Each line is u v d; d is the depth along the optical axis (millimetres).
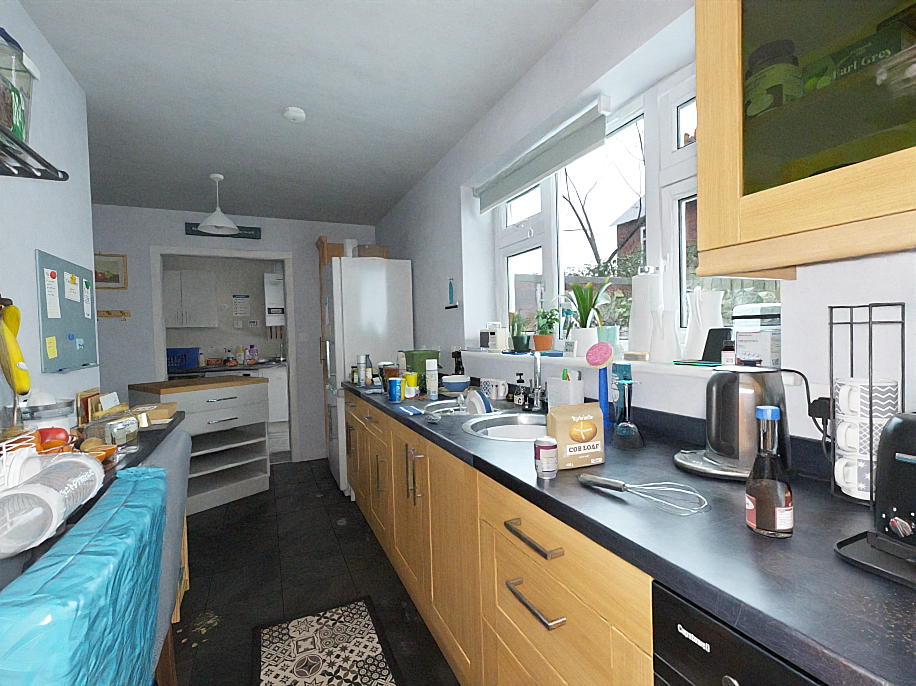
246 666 1631
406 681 1539
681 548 655
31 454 599
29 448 598
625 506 815
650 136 1629
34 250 1501
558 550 864
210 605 2012
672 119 1557
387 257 4195
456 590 1398
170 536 917
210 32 1638
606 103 1661
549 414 1060
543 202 2264
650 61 1456
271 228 4183
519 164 2194
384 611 1932
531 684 999
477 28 1658
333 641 1748
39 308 1508
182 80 1935
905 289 832
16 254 1389
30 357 1448
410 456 1796
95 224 3615
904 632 465
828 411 919
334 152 2738
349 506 3134
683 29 1304
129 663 521
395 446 2000
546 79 1825
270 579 2215
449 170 2774
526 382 2048
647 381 1401
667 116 1566
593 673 809
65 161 1774
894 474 590
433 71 1921
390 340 3385
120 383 3698
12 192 1380
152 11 1526
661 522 744
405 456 1861
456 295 2746
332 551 2485
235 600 2045
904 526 568
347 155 2789
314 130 2438
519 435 1691
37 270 1505
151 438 1547
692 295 1357
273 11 1542
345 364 3241
